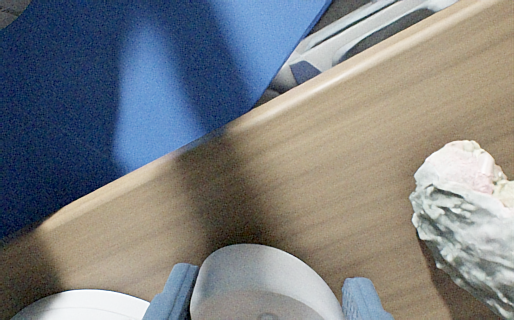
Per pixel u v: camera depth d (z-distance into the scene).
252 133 0.136
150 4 0.187
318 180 0.141
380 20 0.462
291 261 0.142
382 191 0.142
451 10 0.125
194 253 0.157
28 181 0.228
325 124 0.133
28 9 0.191
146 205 0.149
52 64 0.201
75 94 0.206
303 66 0.369
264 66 0.195
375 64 0.125
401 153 0.136
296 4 0.184
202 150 0.140
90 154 0.219
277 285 0.126
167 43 0.194
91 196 0.159
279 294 0.126
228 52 0.194
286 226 0.150
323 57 0.482
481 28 0.119
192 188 0.145
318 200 0.145
